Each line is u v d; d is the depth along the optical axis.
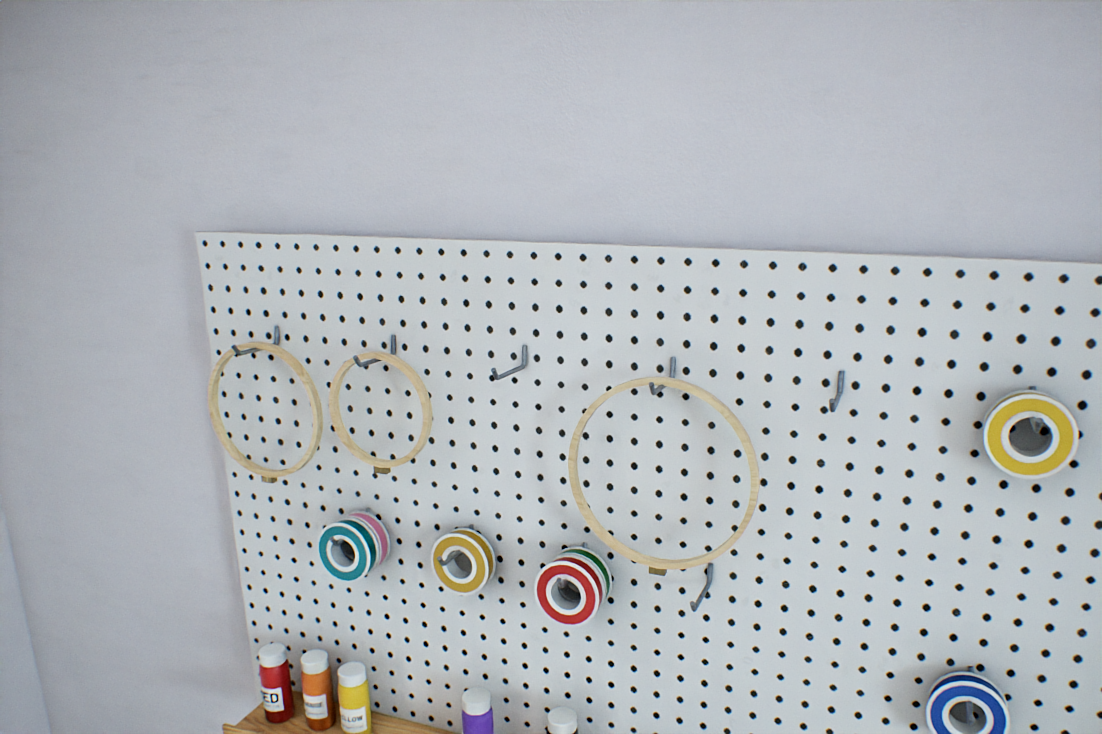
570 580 0.883
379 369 0.965
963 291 0.728
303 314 0.984
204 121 1.010
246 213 1.022
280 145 0.981
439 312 0.919
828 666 0.861
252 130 0.989
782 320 0.790
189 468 1.165
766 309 0.792
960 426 0.757
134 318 1.131
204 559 1.200
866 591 0.827
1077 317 0.701
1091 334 0.701
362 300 0.950
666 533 0.888
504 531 0.960
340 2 0.908
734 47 0.779
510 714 1.024
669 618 0.913
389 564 1.032
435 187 0.924
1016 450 0.722
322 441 1.021
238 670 1.233
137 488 1.212
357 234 0.974
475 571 0.950
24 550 1.342
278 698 1.074
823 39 0.751
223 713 1.269
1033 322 0.714
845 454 0.800
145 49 1.015
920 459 0.777
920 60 0.728
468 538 0.945
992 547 0.773
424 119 0.908
